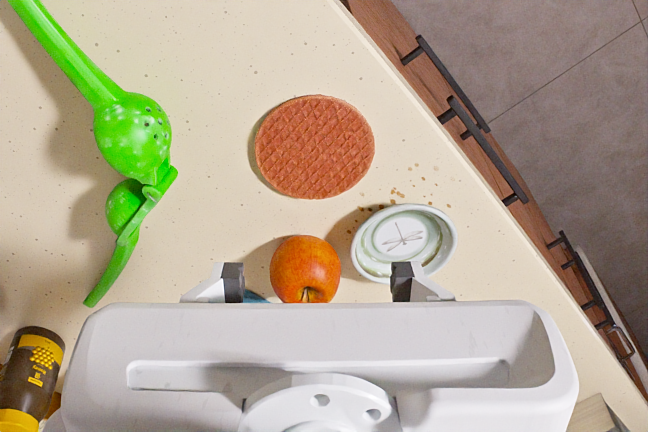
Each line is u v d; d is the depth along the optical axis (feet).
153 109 1.225
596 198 5.566
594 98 4.769
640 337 7.381
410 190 1.577
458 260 1.781
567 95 4.733
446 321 0.747
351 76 1.332
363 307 0.775
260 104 1.362
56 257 1.639
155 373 0.667
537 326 0.727
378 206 1.607
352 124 1.395
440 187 1.578
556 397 0.588
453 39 4.328
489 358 0.686
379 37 2.148
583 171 5.316
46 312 1.800
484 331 0.729
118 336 0.713
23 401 1.635
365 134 1.418
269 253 1.695
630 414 2.666
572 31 4.331
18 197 1.481
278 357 0.686
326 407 0.598
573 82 4.649
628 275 6.441
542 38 4.361
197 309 0.766
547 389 0.599
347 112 1.370
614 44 4.424
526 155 5.138
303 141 1.420
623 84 4.688
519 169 5.241
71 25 1.184
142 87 1.303
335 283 1.574
